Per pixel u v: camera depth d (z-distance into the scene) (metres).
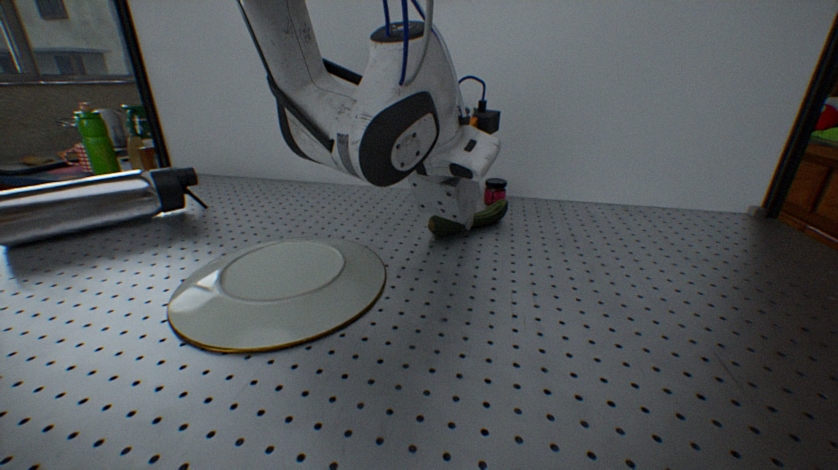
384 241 0.583
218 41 0.827
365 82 0.354
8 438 0.266
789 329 0.380
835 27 0.568
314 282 0.430
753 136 0.652
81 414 0.285
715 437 0.267
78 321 0.392
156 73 0.897
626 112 0.686
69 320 0.394
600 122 0.703
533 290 0.450
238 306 0.388
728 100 0.641
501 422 0.278
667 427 0.274
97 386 0.310
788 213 1.251
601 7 0.635
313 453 0.255
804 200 1.166
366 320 0.394
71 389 0.307
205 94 0.886
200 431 0.271
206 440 0.264
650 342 0.362
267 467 0.246
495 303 0.424
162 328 0.382
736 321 0.393
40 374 0.323
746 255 0.538
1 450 0.257
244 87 0.854
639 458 0.252
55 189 0.570
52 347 0.355
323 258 0.486
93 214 0.592
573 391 0.305
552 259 0.526
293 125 0.399
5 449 0.258
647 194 0.731
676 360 0.339
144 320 0.394
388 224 0.650
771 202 0.667
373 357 0.342
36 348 0.353
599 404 0.293
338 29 0.754
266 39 0.338
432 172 0.467
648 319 0.396
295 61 0.366
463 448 0.259
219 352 0.348
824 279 0.475
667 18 0.619
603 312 0.408
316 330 0.369
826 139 1.235
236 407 0.296
